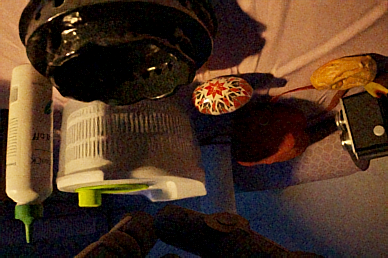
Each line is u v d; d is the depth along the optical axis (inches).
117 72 15.07
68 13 9.45
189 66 11.90
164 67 14.46
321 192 36.63
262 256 3.52
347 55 16.23
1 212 51.82
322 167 29.65
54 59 10.51
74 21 9.88
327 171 29.62
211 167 34.56
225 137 33.60
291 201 39.83
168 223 4.58
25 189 12.69
